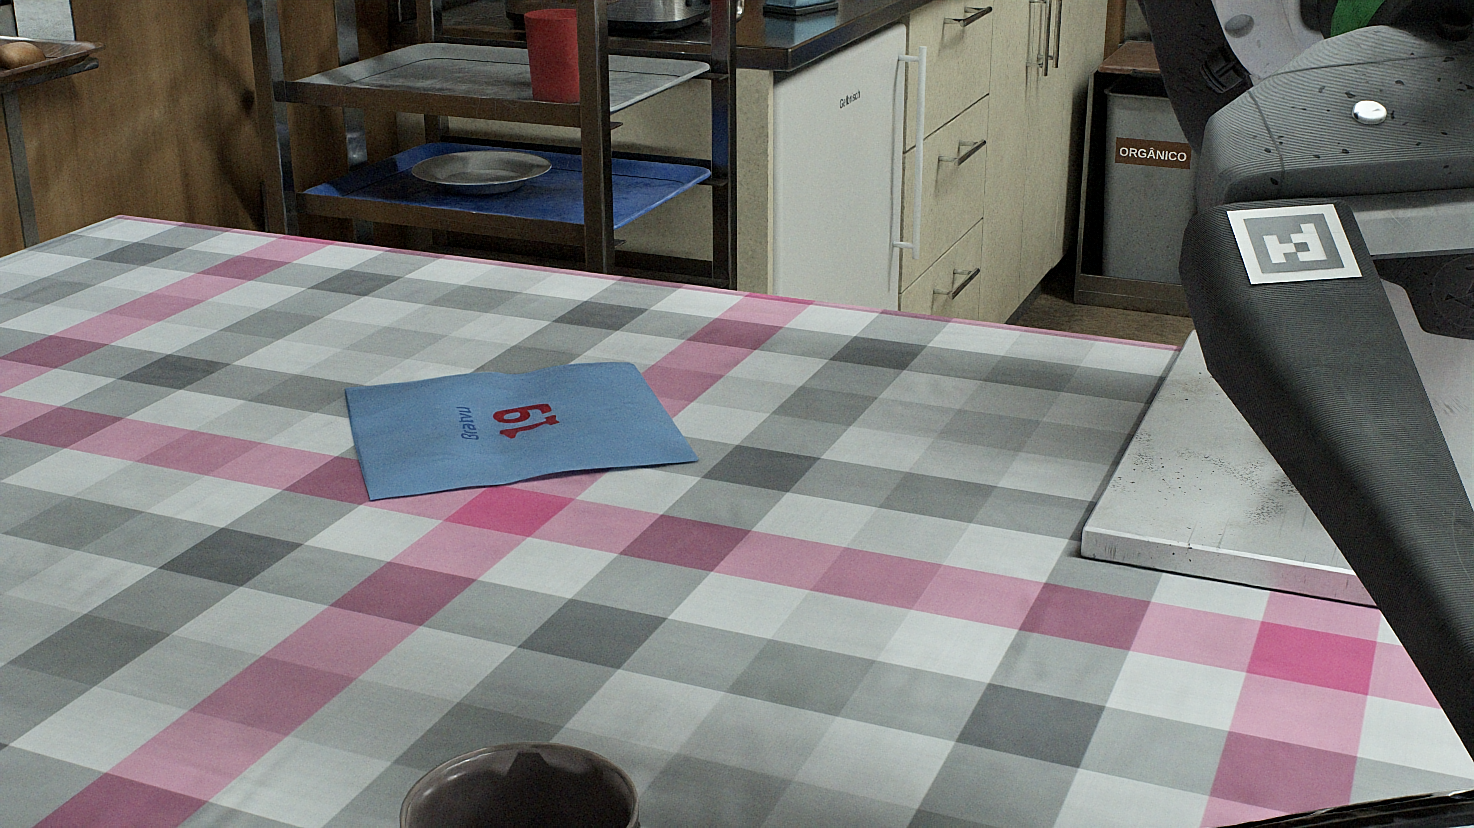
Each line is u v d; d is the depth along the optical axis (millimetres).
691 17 2347
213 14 2096
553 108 1857
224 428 1021
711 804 666
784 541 877
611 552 867
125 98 1978
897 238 2846
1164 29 451
